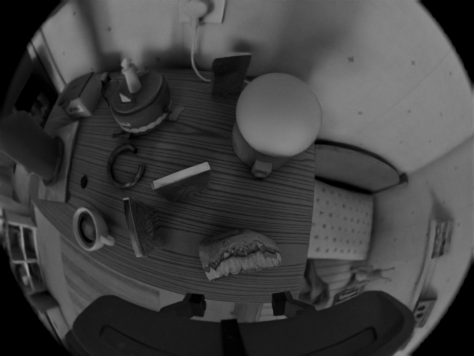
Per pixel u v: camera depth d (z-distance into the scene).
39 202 0.161
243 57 0.236
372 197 0.852
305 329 0.055
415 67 0.127
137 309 0.067
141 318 0.058
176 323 0.064
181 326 0.062
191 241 0.241
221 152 0.287
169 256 0.228
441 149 0.272
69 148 0.217
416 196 0.505
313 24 0.187
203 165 0.172
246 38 0.255
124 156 0.255
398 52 0.134
